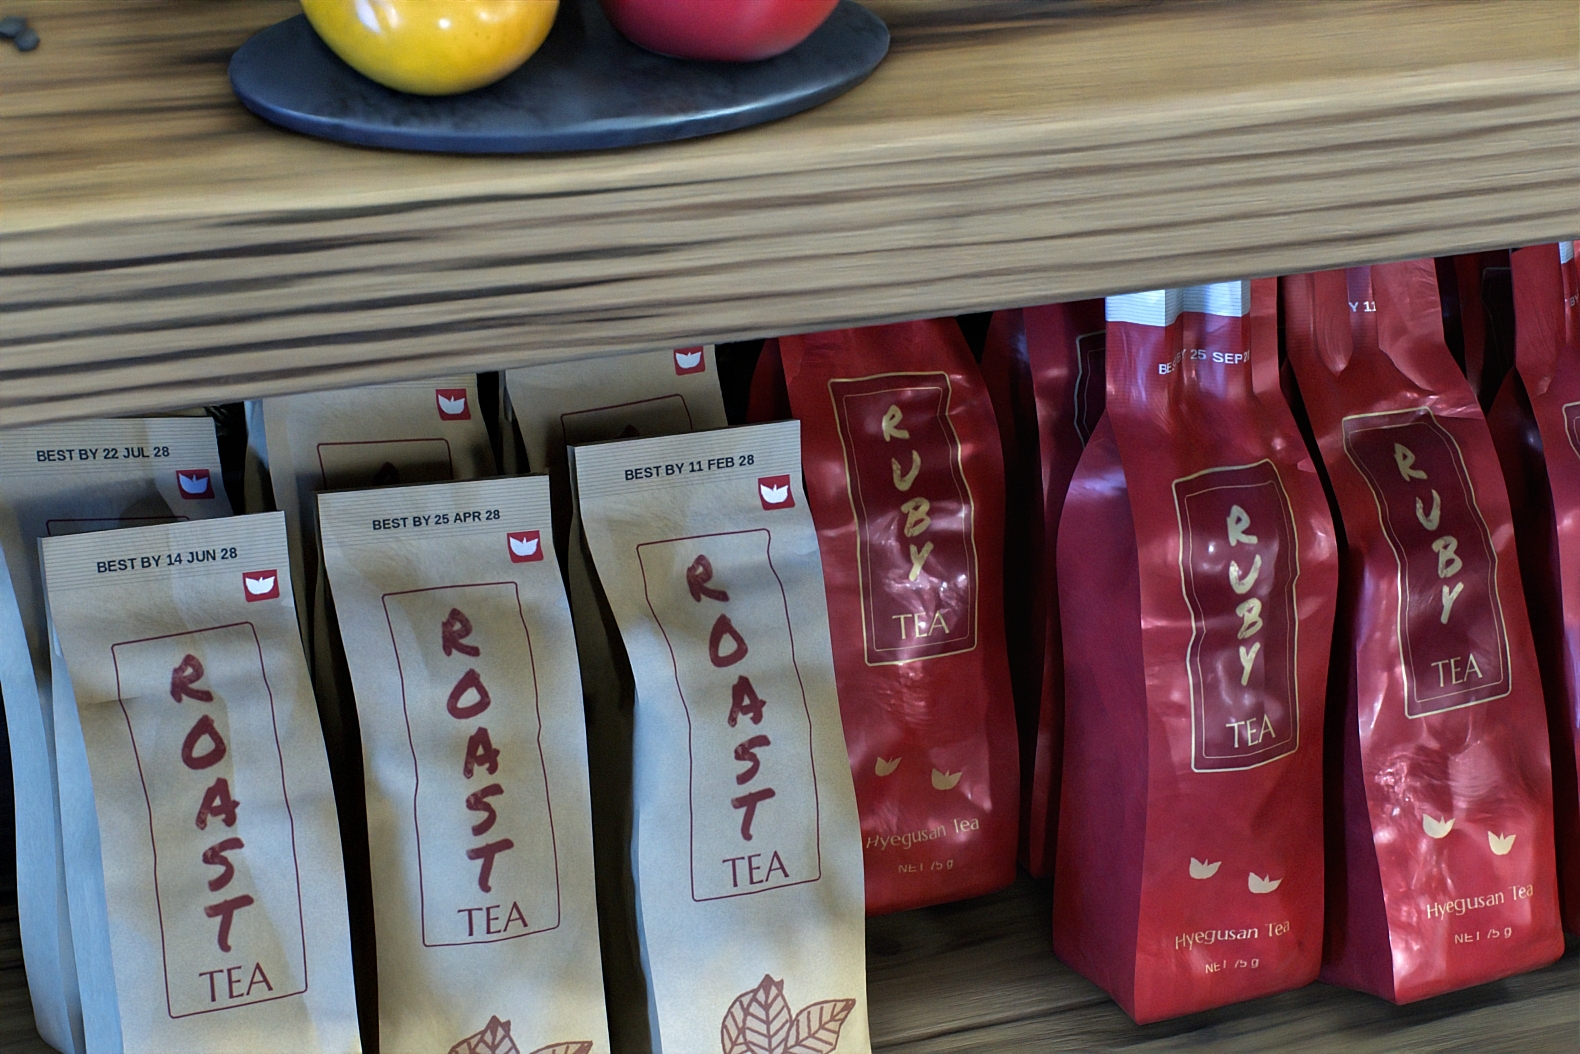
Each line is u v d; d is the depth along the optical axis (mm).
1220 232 793
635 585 1051
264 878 998
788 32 726
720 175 735
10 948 1103
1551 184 822
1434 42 804
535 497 1045
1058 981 1154
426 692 1022
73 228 686
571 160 723
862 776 1122
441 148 713
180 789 990
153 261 696
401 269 718
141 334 704
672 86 733
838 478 1107
